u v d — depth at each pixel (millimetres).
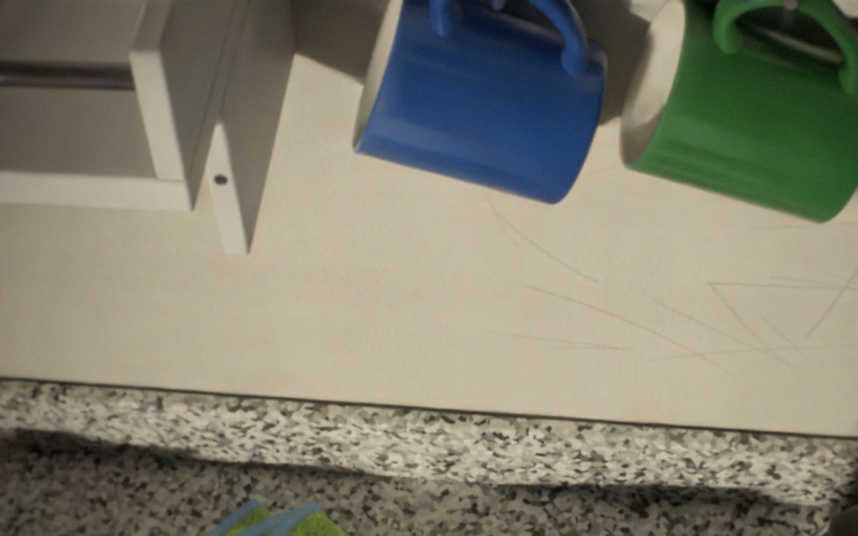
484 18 786
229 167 737
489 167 795
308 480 1141
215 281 1017
